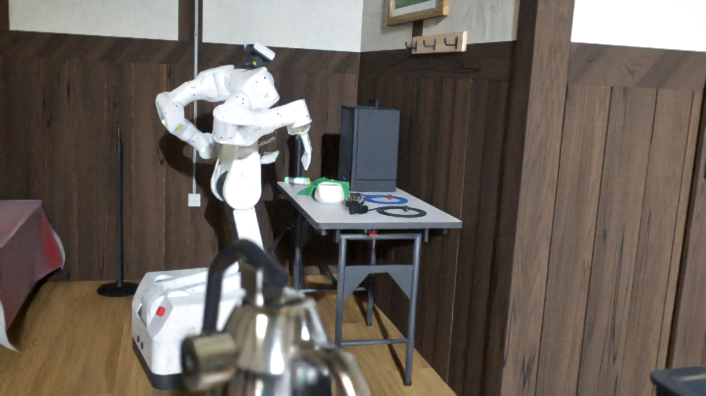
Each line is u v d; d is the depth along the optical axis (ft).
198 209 13.921
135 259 13.771
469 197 9.128
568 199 7.987
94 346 10.471
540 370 8.313
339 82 14.202
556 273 8.125
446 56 9.872
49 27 12.611
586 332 8.381
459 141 9.429
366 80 13.762
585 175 7.988
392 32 12.201
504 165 8.186
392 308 12.151
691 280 8.484
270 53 9.375
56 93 12.846
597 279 8.284
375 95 13.166
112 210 13.483
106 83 13.037
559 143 7.779
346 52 14.124
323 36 13.943
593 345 8.443
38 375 9.408
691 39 8.022
